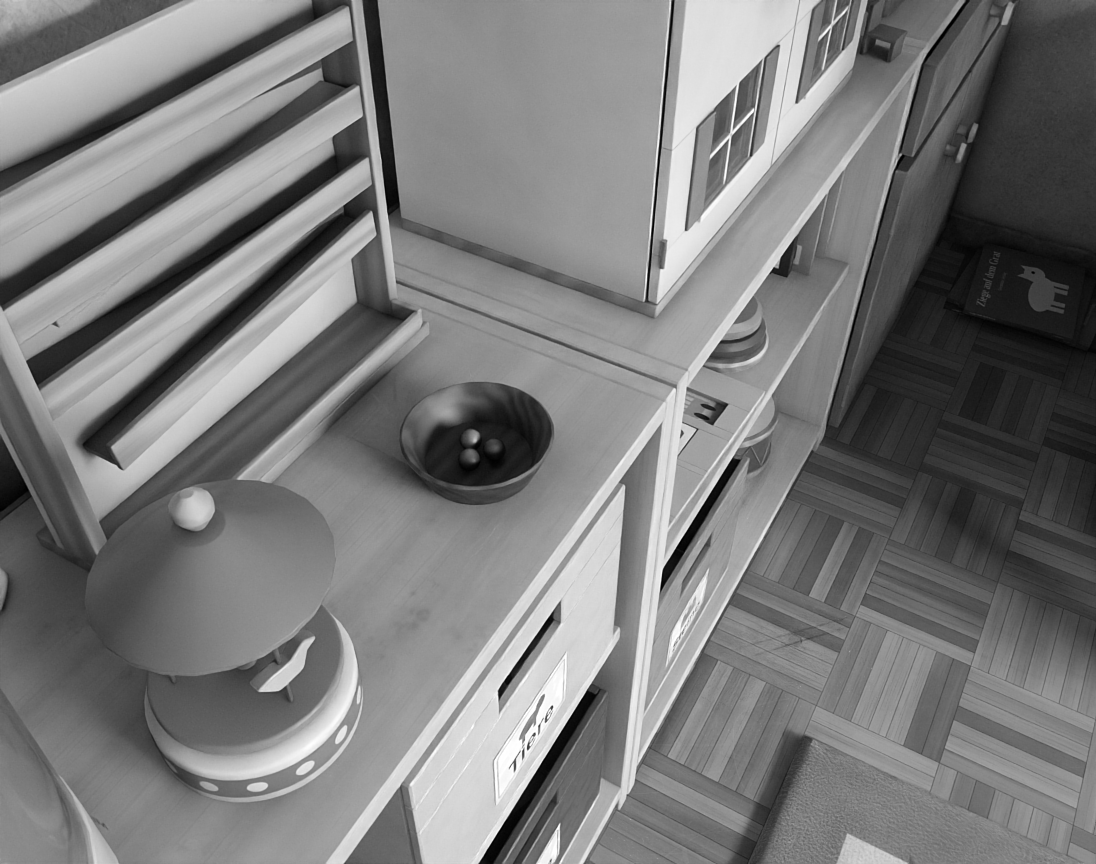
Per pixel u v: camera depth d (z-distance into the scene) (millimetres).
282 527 486
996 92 1893
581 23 705
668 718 1315
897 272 1607
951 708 1335
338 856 524
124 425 627
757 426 1491
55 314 529
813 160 1024
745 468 1258
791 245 1356
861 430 1702
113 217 579
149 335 592
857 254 1406
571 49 721
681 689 1345
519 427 729
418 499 691
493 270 878
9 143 507
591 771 1090
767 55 848
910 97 1250
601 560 831
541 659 781
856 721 1318
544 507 689
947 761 1282
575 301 850
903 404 1750
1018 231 2030
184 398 637
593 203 795
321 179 728
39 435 545
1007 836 1204
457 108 804
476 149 820
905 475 1631
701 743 1291
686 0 659
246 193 621
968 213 2061
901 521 1562
